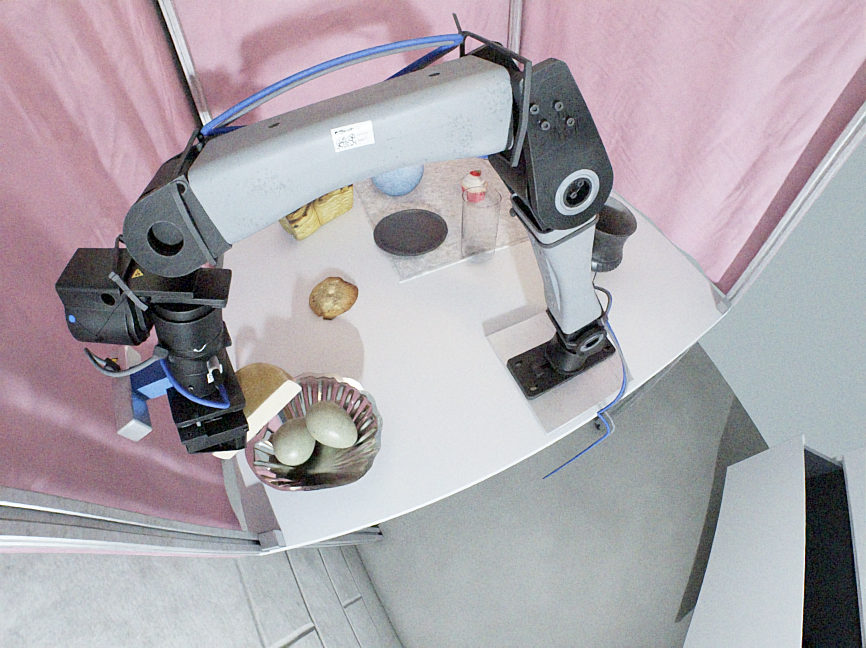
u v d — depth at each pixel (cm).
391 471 43.5
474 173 74.9
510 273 65.3
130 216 11.4
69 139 20.2
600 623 77.4
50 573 10.5
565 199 19.7
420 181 86.1
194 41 51.3
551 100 13.8
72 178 20.3
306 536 37.0
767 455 73.1
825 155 26.7
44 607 9.0
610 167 18.4
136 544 14.7
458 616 85.0
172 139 50.9
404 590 91.6
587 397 48.3
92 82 22.7
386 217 74.5
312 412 40.4
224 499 37.7
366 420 44.8
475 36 14.5
